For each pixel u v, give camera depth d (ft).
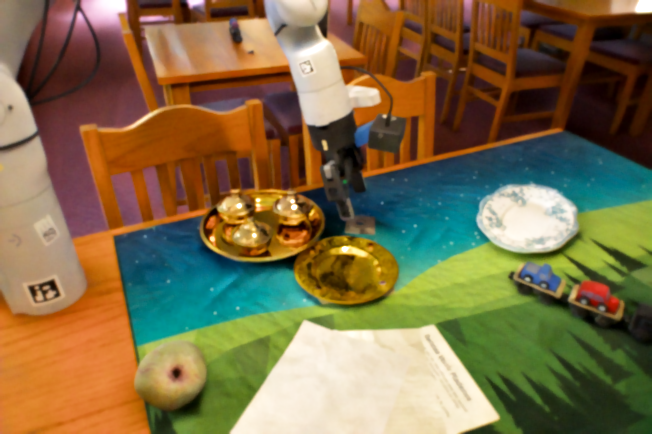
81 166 8.474
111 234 2.692
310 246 2.546
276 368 1.939
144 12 12.939
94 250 2.572
